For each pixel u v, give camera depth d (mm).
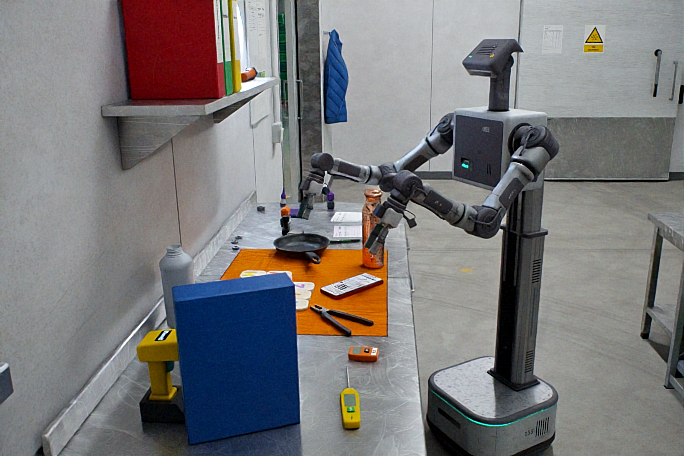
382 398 1331
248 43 2848
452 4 6904
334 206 2814
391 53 7099
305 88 6054
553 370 3177
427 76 7143
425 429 2716
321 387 1377
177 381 1409
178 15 1469
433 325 3698
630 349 3374
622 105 6961
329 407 1302
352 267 2092
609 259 4735
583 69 6882
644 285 4233
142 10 1472
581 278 4374
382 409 1292
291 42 5737
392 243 2333
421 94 7205
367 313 1742
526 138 2012
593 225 5587
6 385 882
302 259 2175
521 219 2366
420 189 1827
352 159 7477
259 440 1197
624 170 7161
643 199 6443
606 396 2938
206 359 1146
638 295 4072
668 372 2974
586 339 3495
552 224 5635
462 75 7113
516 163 2010
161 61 1503
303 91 6063
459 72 7106
